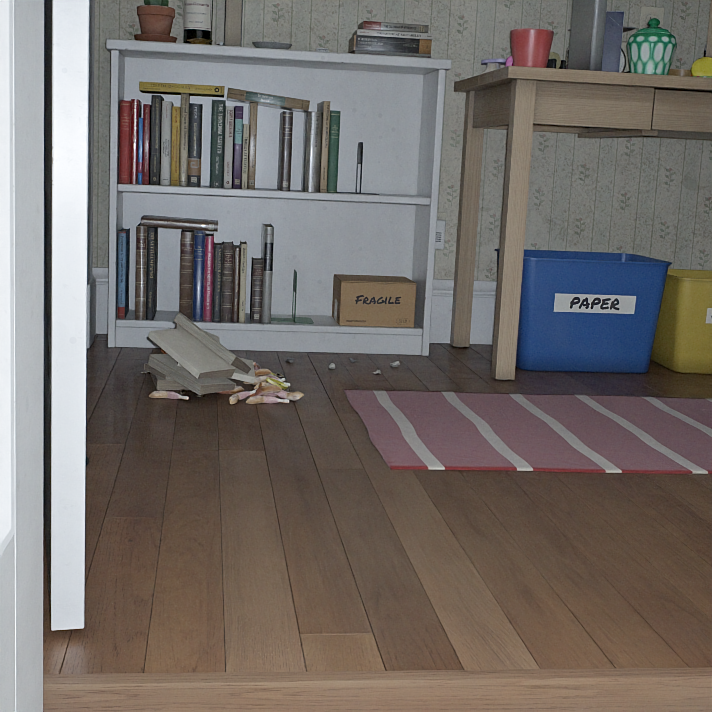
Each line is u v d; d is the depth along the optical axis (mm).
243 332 3047
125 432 2100
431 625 1285
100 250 3197
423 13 3191
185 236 2991
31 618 896
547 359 2943
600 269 2901
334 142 2986
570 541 1601
